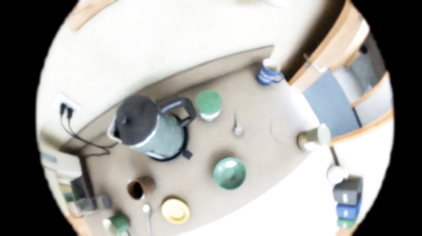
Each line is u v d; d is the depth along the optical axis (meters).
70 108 0.205
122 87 0.320
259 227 1.012
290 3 0.270
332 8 0.270
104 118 0.348
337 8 0.255
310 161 1.290
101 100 0.299
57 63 0.083
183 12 0.220
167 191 0.364
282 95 0.514
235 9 0.263
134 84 0.342
